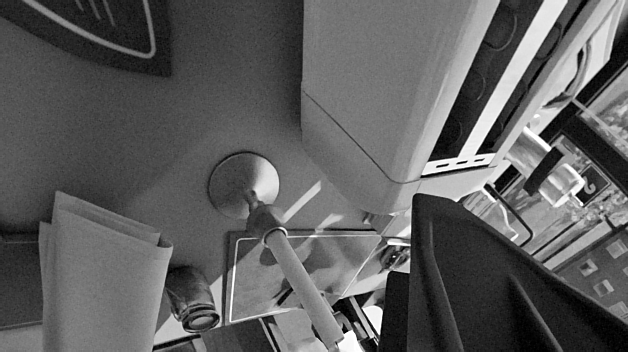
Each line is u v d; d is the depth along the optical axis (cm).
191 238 30.2
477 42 8.7
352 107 15.6
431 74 10.0
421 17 8.5
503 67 10.6
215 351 215.1
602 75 46.8
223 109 19.3
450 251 5.4
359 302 138.4
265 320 73.9
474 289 5.0
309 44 15.2
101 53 11.7
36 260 20.0
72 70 11.9
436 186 18.4
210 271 37.3
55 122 13.3
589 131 53.8
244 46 15.5
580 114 54.4
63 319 20.3
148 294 21.5
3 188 14.4
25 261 19.3
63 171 16.0
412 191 17.6
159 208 24.4
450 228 5.8
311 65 16.5
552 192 31.9
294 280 23.9
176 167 21.7
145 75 14.0
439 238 5.6
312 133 21.6
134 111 15.6
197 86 16.5
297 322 126.6
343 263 55.7
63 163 15.6
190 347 186.4
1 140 12.6
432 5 7.9
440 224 5.8
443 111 12.0
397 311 9.4
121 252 18.8
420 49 9.5
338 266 55.8
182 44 13.5
